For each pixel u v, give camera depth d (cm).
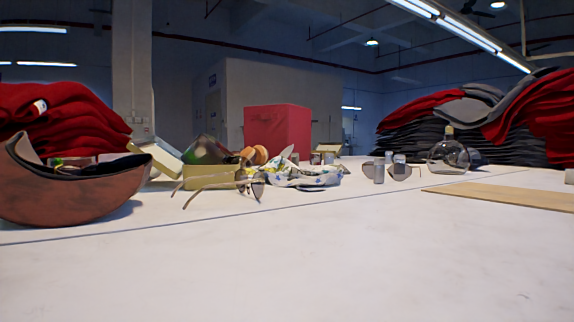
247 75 595.4
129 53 446.4
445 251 25.6
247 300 17.9
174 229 32.7
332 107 729.2
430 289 18.9
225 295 18.5
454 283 19.5
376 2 758.4
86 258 23.6
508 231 30.7
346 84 1084.1
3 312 14.3
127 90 451.0
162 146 75.3
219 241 28.8
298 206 46.2
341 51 1056.6
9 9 522.4
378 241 28.7
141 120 466.3
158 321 15.4
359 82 1120.7
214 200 49.4
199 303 17.4
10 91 61.2
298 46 952.0
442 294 18.1
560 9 614.8
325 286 19.7
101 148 89.4
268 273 21.7
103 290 18.4
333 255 25.2
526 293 17.3
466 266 22.2
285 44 924.2
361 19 746.1
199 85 718.2
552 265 21.1
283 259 24.3
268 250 26.4
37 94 59.8
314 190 57.4
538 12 655.0
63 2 588.3
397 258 24.4
